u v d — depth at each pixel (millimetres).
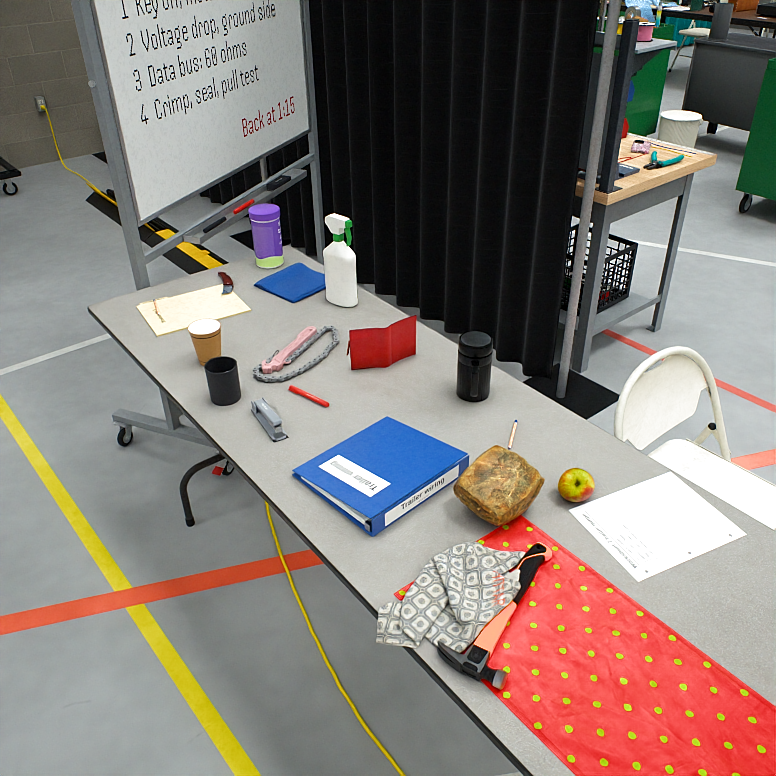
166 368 2046
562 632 1305
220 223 2744
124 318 2289
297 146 4036
